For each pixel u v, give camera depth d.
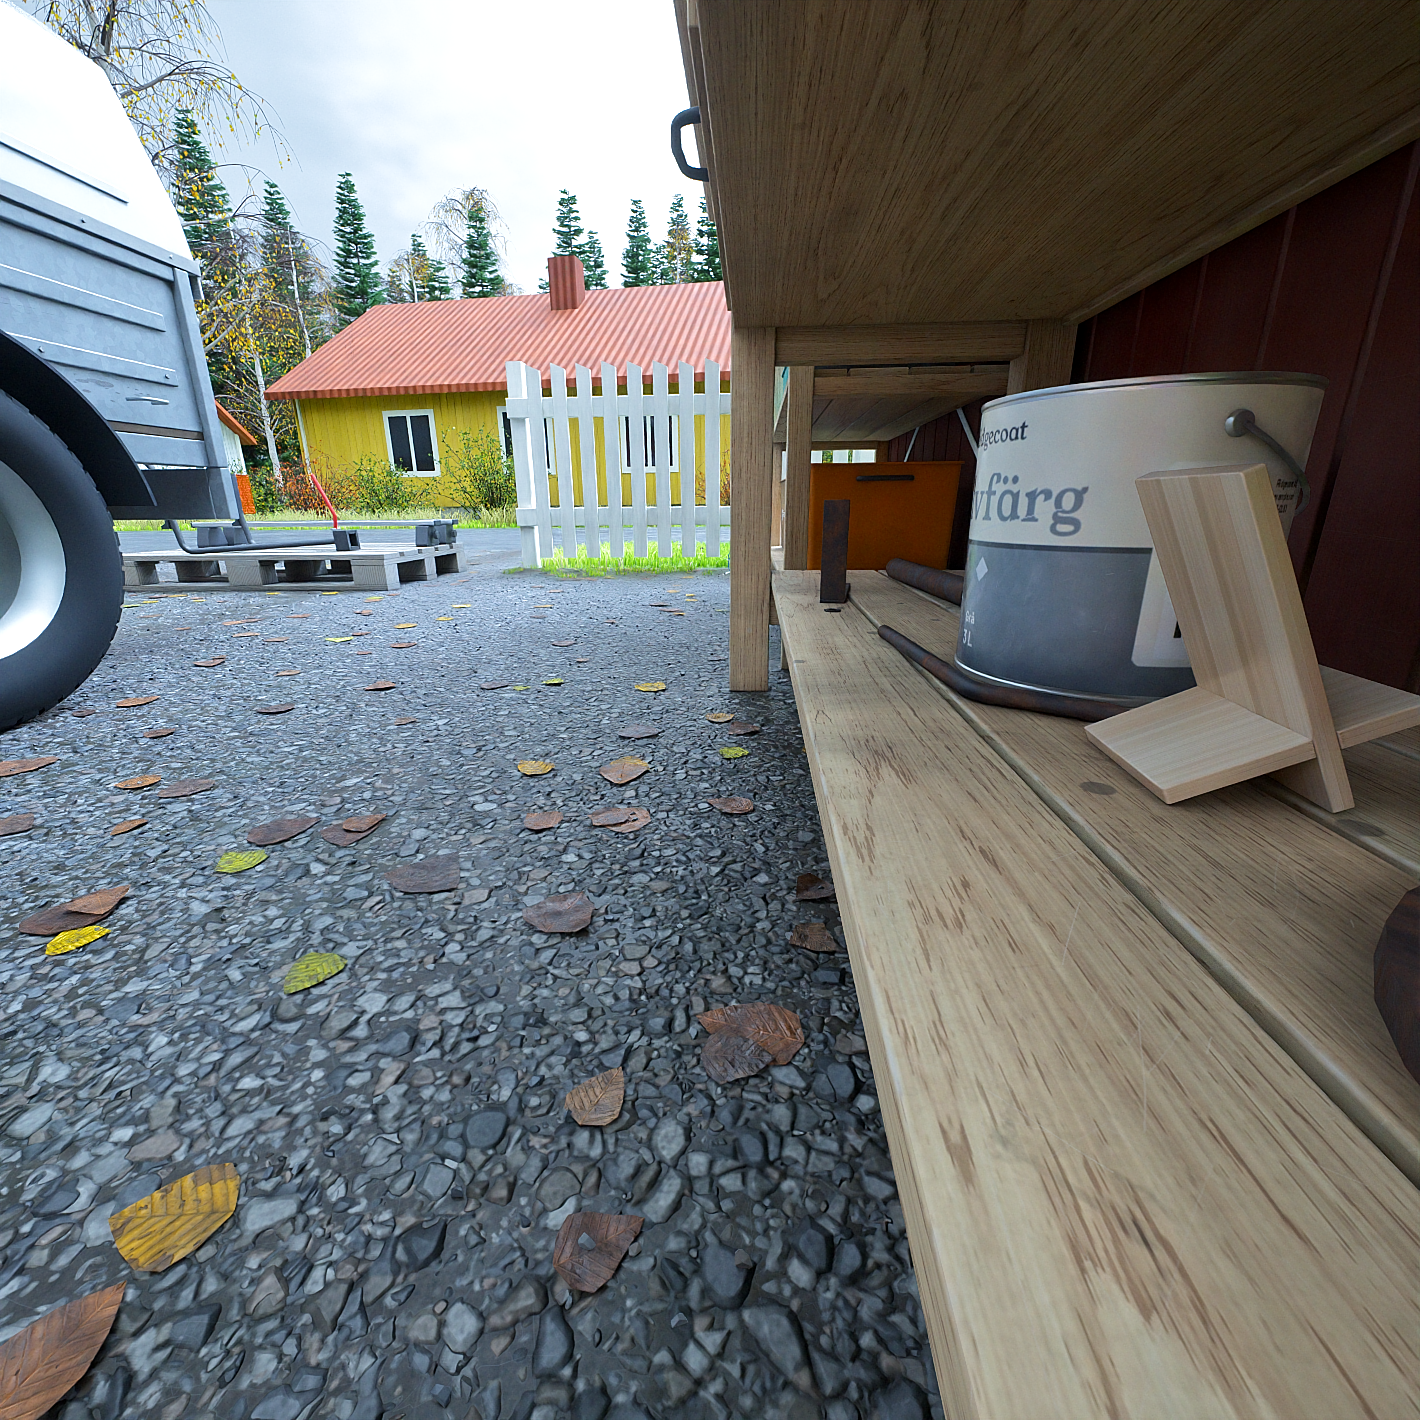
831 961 0.491
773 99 0.439
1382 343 0.527
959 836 0.242
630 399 3.186
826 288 0.830
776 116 0.458
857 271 0.770
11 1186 0.334
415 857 0.642
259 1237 0.309
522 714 1.076
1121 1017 0.157
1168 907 0.200
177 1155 0.349
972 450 1.518
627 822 0.705
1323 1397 0.090
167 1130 0.363
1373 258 0.536
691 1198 0.325
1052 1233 0.111
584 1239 0.304
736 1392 0.254
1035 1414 0.089
